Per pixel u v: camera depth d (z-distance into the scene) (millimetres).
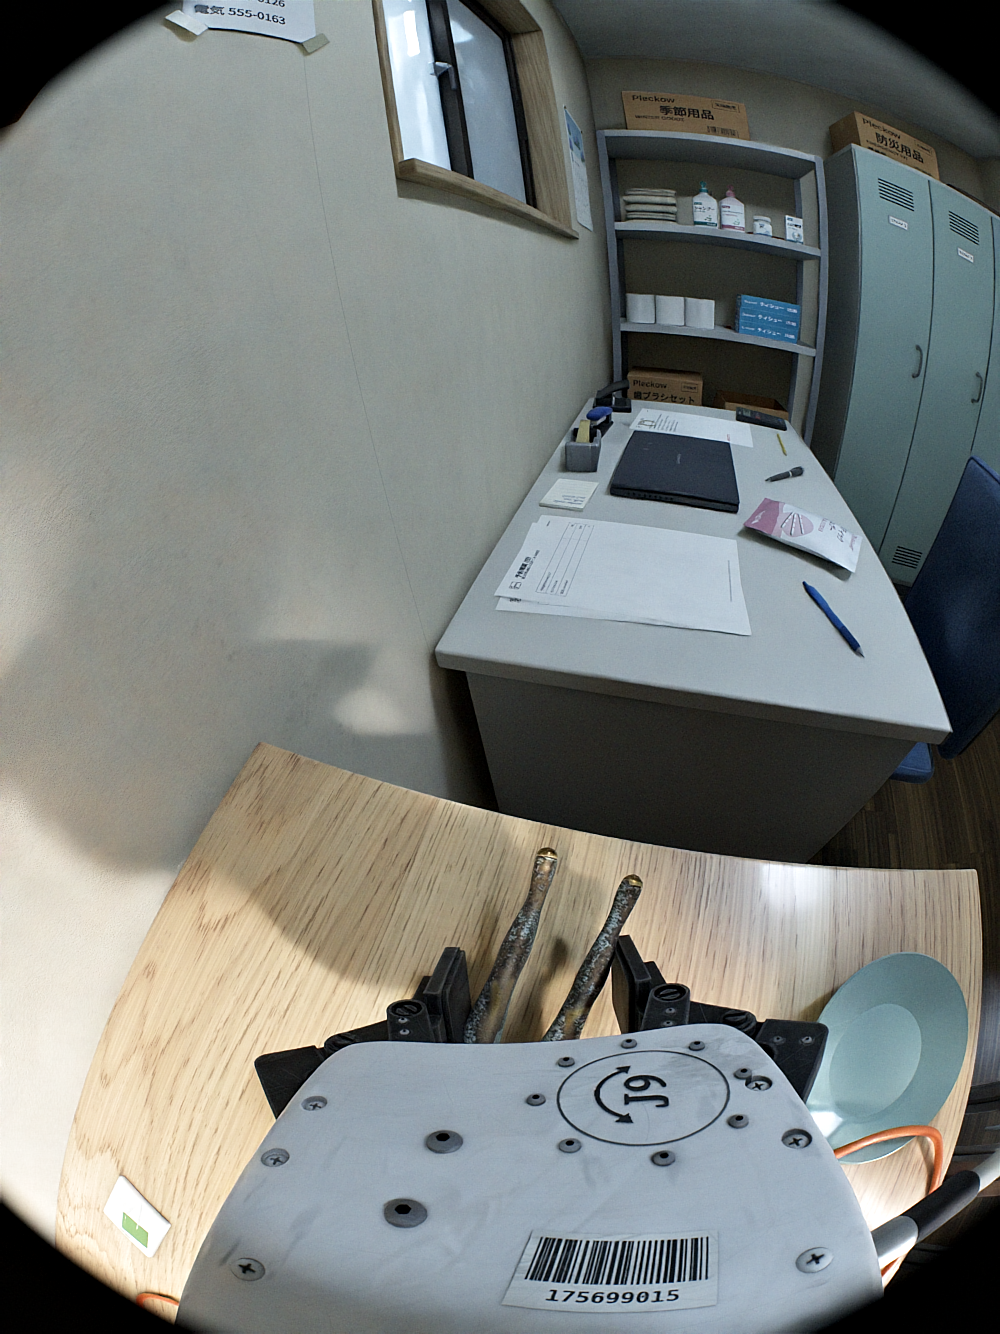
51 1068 84
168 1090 112
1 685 111
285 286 212
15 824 114
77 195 55
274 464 257
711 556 576
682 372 1594
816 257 922
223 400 204
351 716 392
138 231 102
